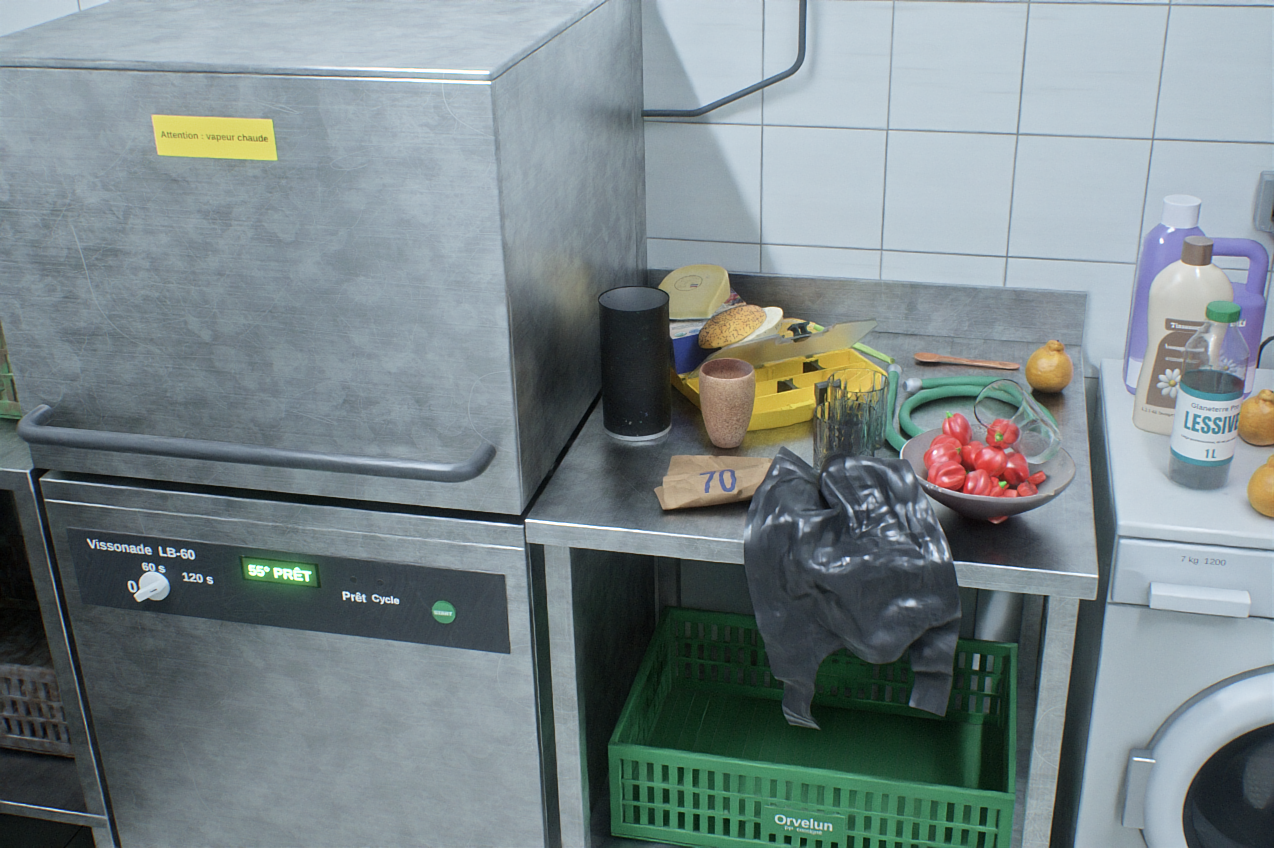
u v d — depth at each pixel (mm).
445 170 1752
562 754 2116
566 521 1927
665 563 2712
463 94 1707
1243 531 1884
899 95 2320
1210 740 1965
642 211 2472
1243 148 2236
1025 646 2612
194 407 1983
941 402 2229
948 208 2379
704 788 2237
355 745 2184
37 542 2175
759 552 1865
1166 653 1979
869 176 2386
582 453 2103
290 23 1983
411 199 1779
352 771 2208
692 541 1888
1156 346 2088
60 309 1966
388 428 1926
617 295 2135
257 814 2293
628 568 2585
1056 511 1921
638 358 2078
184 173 1835
